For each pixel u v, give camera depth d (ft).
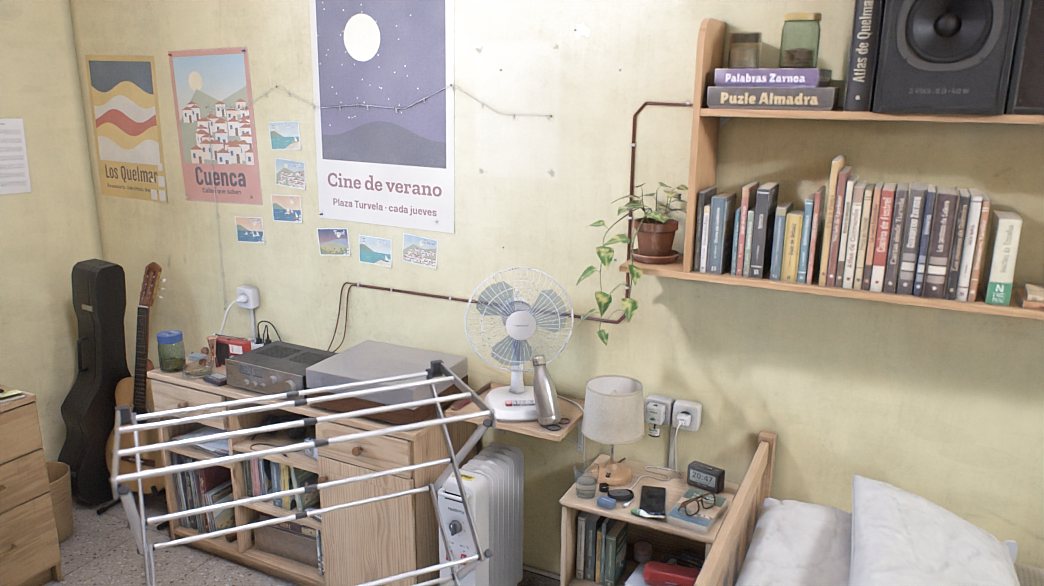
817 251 6.735
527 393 8.375
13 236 10.524
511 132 8.261
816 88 6.191
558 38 7.800
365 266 9.537
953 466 7.051
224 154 10.149
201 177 10.427
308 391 6.517
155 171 10.803
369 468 8.380
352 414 5.883
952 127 6.464
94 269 10.426
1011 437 6.787
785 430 7.666
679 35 7.273
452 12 8.250
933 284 6.128
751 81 6.407
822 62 6.788
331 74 9.114
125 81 10.669
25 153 10.524
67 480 10.314
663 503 7.419
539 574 9.378
